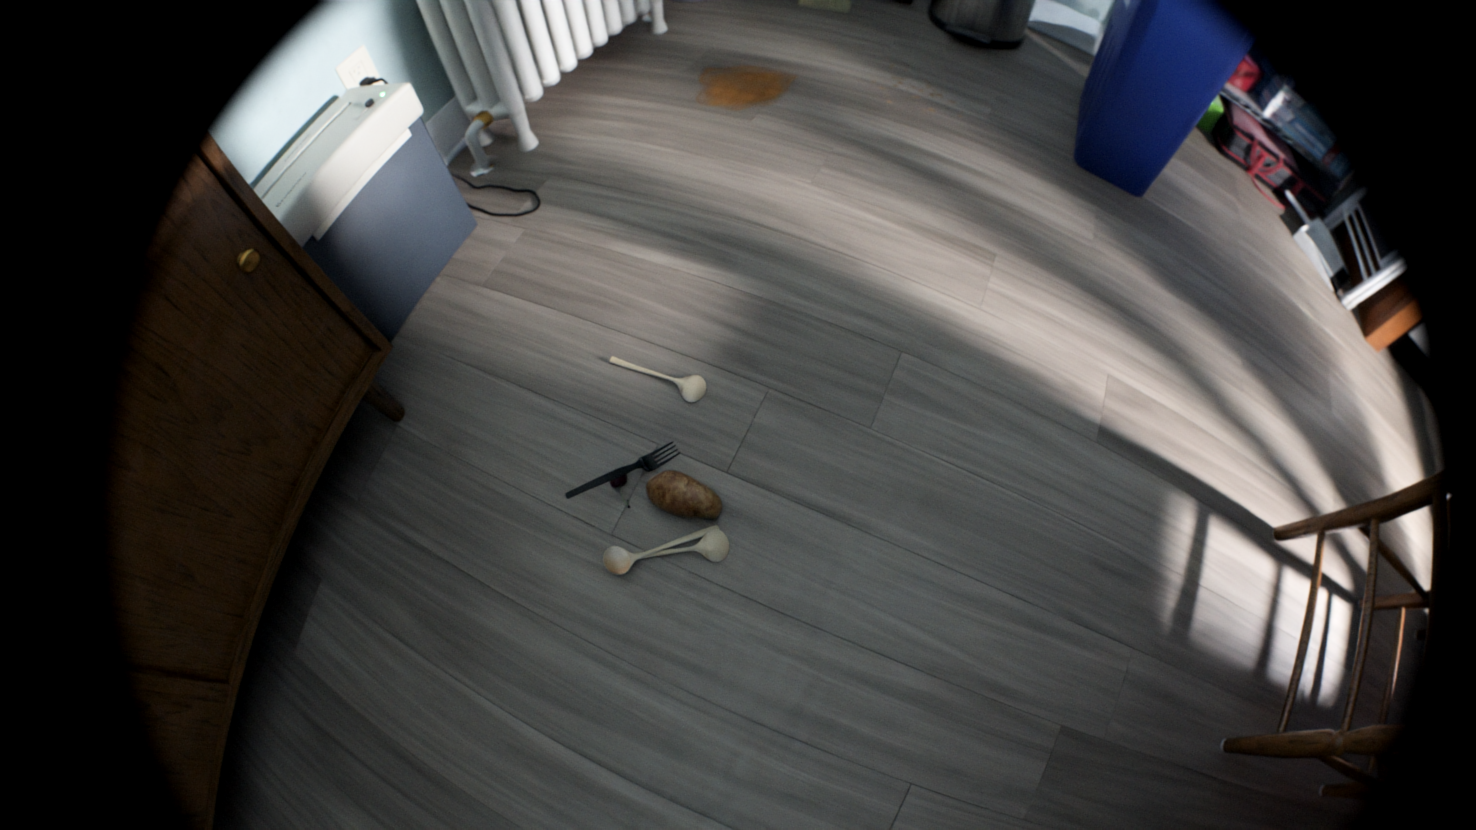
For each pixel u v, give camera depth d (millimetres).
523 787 712
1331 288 1033
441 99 930
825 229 975
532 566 802
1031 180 1040
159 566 421
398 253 822
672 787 720
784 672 767
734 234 969
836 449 855
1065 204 1023
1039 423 874
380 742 717
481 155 1005
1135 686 756
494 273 950
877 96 1107
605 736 738
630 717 746
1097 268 974
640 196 999
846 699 757
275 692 725
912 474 846
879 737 743
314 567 791
